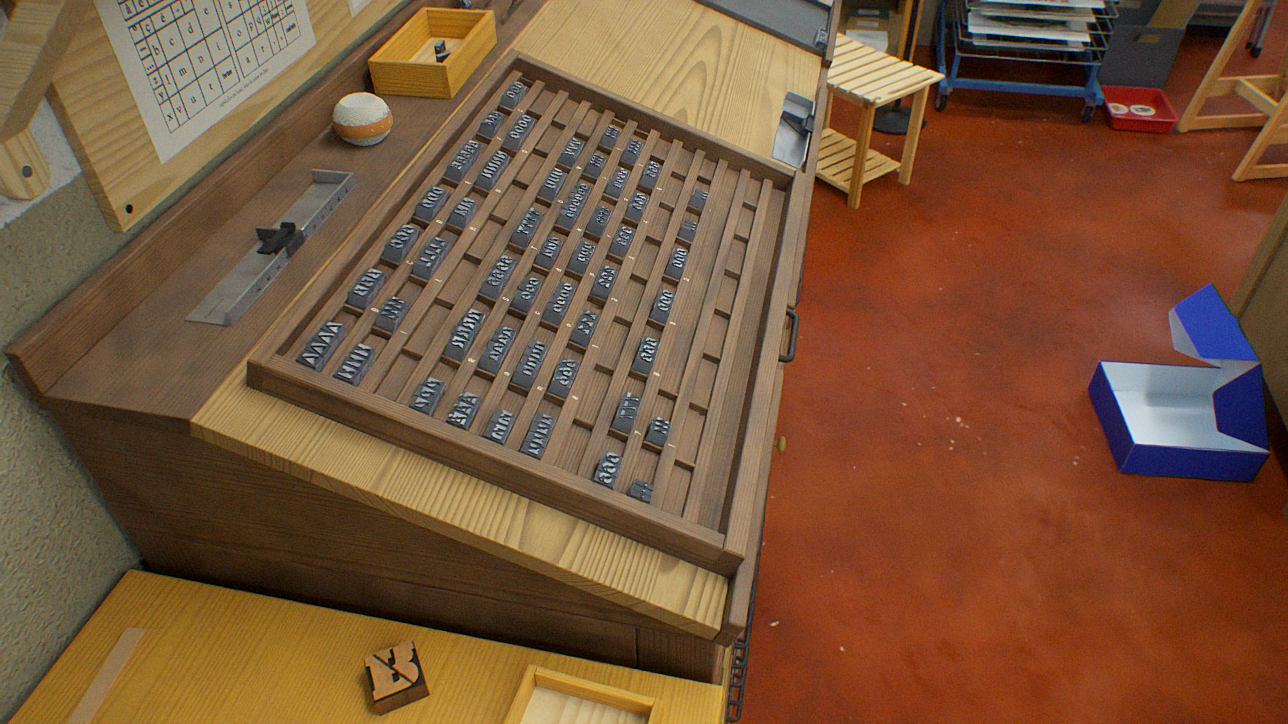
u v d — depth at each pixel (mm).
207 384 727
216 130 901
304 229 876
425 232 913
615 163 1115
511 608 788
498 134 1075
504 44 1259
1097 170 3279
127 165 793
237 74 920
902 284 2768
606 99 1189
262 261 856
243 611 822
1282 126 3067
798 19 1677
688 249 1058
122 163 787
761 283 1060
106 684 764
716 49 1474
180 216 847
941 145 3442
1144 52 3595
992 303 2688
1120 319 2621
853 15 3882
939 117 3621
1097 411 2316
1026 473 2177
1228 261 2833
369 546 773
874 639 1842
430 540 745
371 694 758
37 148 699
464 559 753
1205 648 1815
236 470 741
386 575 799
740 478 797
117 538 862
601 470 762
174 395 718
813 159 1291
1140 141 3442
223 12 887
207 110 883
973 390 2402
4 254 701
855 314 2658
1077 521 2064
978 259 2863
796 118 1371
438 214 939
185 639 801
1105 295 2709
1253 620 1862
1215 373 2306
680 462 819
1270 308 2273
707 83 1380
